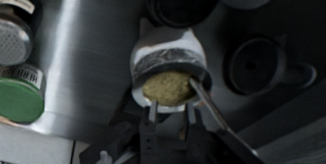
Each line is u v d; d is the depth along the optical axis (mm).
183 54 218
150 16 295
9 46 276
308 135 320
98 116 531
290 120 333
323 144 328
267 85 234
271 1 226
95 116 534
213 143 149
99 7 305
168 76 243
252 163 117
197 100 250
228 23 267
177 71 233
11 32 260
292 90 321
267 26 252
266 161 421
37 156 513
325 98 279
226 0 206
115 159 181
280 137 347
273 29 252
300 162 393
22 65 423
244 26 263
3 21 254
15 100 422
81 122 550
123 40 342
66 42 373
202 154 129
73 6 313
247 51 277
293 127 325
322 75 281
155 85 259
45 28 358
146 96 282
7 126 549
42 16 328
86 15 321
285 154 383
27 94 398
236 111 402
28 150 519
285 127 340
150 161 133
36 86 411
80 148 533
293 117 328
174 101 276
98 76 422
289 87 318
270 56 243
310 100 303
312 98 300
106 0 293
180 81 245
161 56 229
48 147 528
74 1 306
